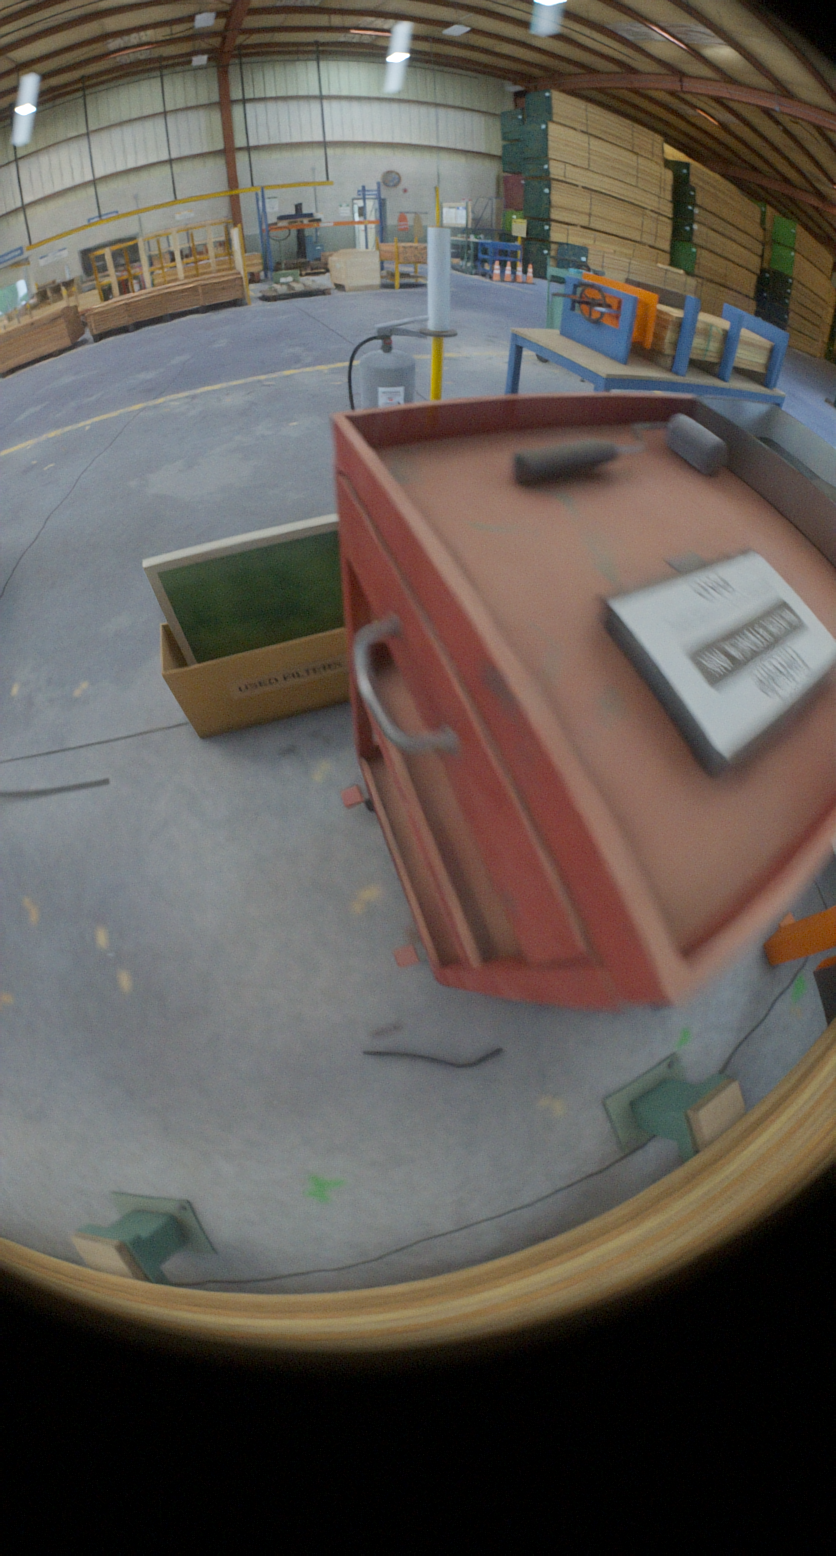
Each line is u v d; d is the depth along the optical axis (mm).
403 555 326
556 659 270
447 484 410
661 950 116
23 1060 540
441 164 9217
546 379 3017
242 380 3180
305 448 2281
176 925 852
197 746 1180
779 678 212
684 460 451
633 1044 551
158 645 1432
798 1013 406
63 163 6617
